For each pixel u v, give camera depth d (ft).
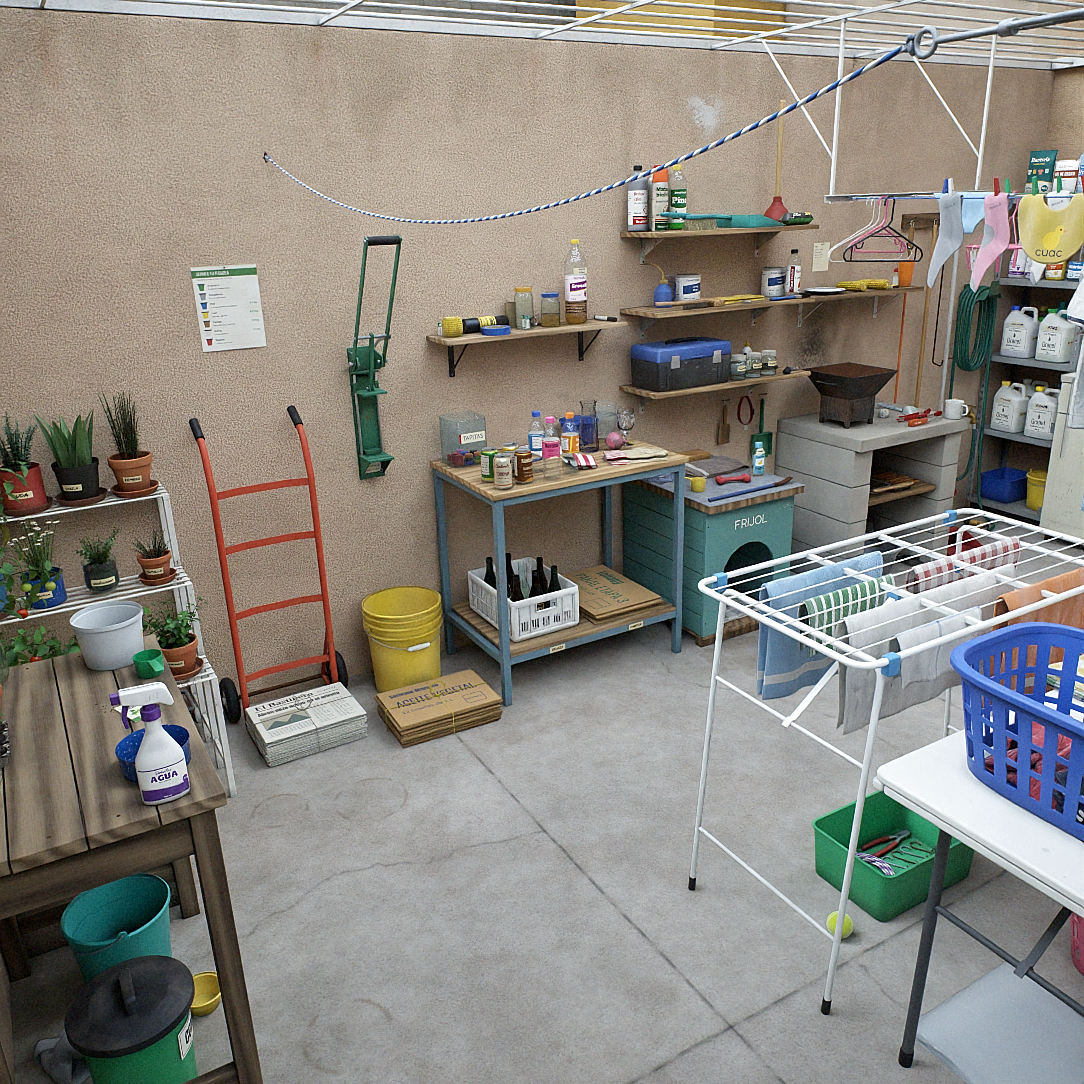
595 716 11.478
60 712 6.555
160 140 9.744
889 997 7.354
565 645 11.960
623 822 9.514
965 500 18.359
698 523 12.573
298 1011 7.397
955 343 16.731
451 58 11.008
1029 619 7.220
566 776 10.302
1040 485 17.105
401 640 11.598
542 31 11.469
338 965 7.833
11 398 9.722
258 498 11.324
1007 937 7.904
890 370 14.515
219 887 5.783
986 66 15.425
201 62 9.732
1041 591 7.266
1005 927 8.011
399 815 9.734
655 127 12.629
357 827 9.566
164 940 7.584
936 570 7.795
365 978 7.693
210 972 7.585
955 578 7.960
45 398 9.879
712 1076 6.741
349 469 11.805
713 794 9.913
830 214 14.612
